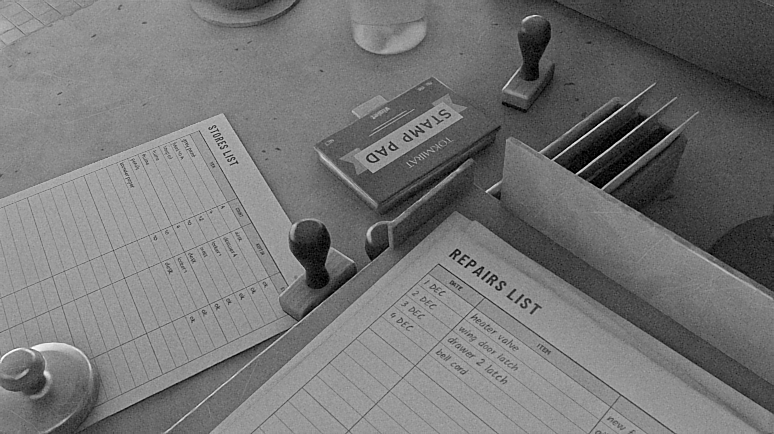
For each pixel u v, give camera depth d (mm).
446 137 558
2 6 2052
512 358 345
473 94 613
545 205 379
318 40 670
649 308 363
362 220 532
